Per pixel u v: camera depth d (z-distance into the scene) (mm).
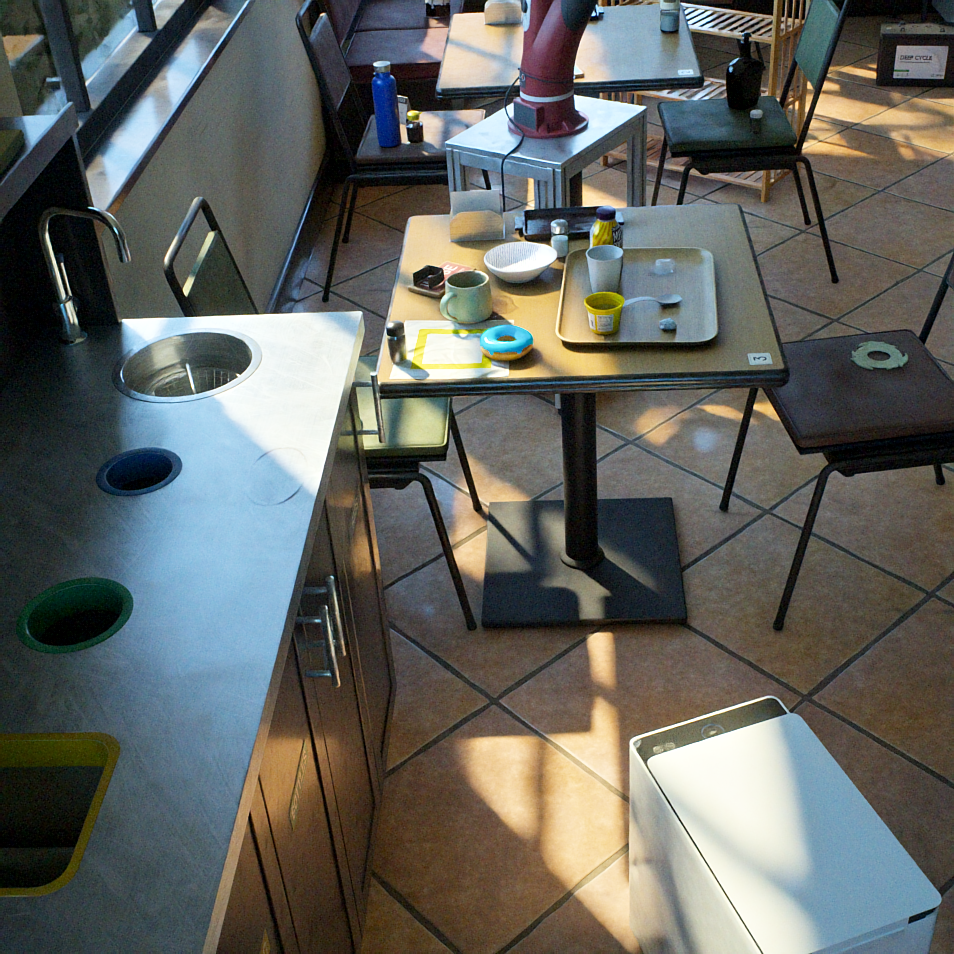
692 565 3024
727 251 2711
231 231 3520
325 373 1994
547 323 2502
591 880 2324
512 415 3595
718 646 2797
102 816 1302
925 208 4532
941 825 2375
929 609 2851
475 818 2451
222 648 1496
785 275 4182
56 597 1600
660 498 3200
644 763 1943
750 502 3209
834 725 2590
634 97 5050
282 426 1878
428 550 3125
